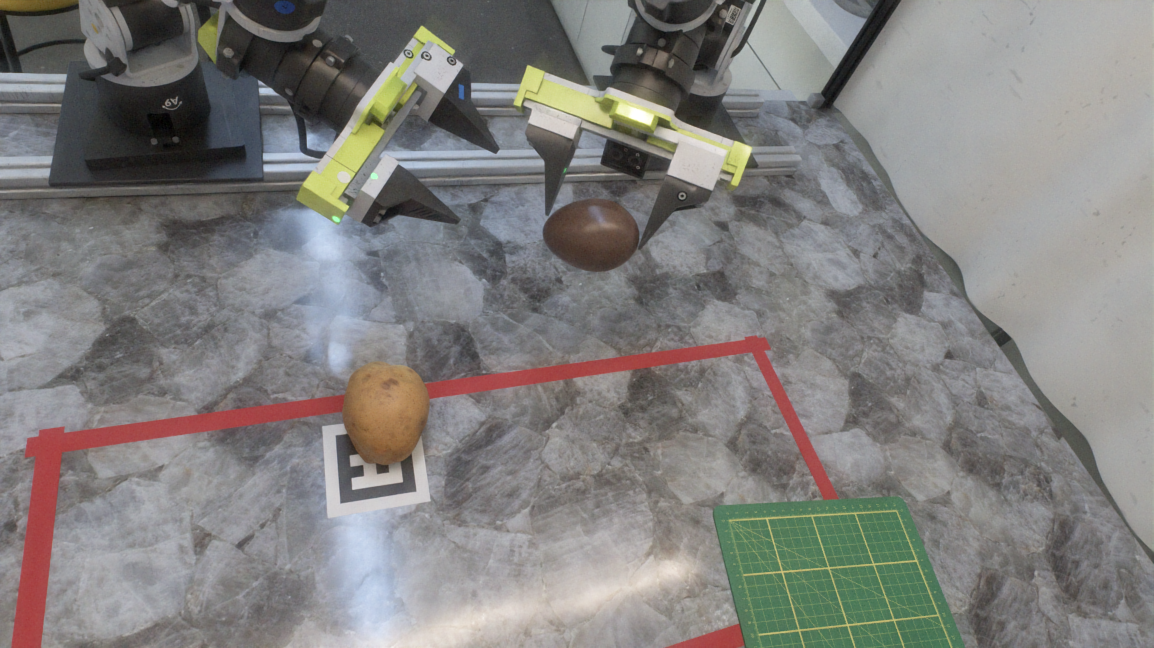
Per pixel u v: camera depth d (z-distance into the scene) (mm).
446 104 525
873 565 637
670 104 506
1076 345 789
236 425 575
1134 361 734
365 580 529
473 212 780
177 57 636
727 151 503
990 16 848
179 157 671
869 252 908
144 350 594
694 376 719
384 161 470
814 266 866
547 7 2579
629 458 645
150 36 590
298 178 729
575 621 548
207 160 686
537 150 541
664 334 743
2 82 695
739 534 623
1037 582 672
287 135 781
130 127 660
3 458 518
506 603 544
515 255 758
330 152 462
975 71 876
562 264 767
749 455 678
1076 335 790
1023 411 804
